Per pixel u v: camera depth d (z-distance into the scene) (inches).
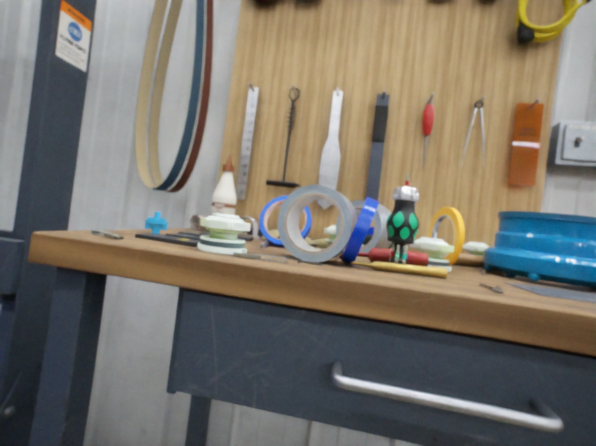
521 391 14.05
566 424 13.77
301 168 38.69
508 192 35.10
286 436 39.58
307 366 15.49
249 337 15.98
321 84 38.70
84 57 32.39
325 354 15.38
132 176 44.02
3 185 46.67
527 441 13.96
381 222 25.19
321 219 38.10
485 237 35.29
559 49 34.89
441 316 14.10
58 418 17.95
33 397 31.24
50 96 29.41
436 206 36.19
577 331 13.30
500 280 20.77
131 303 43.38
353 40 38.31
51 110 29.64
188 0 43.87
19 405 30.17
